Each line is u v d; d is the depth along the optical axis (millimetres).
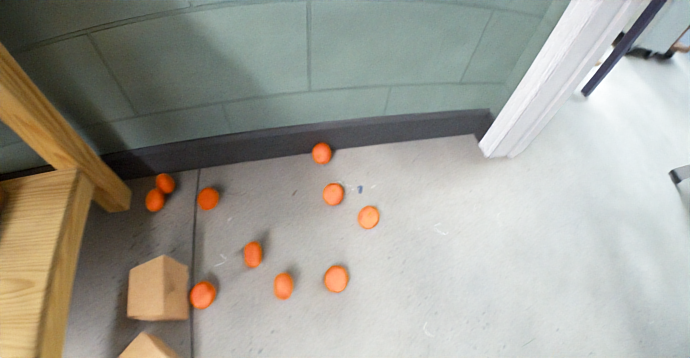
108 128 511
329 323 539
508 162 817
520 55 626
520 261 648
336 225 653
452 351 528
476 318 568
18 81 292
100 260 529
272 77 537
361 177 729
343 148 768
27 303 297
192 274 552
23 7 271
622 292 619
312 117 660
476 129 842
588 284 627
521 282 619
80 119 467
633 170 894
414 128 766
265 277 572
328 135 707
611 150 933
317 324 536
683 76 1694
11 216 358
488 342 541
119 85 443
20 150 462
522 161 827
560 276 634
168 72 459
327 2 437
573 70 543
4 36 285
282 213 653
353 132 721
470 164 794
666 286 635
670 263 681
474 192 744
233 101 560
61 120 391
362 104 663
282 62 515
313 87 585
